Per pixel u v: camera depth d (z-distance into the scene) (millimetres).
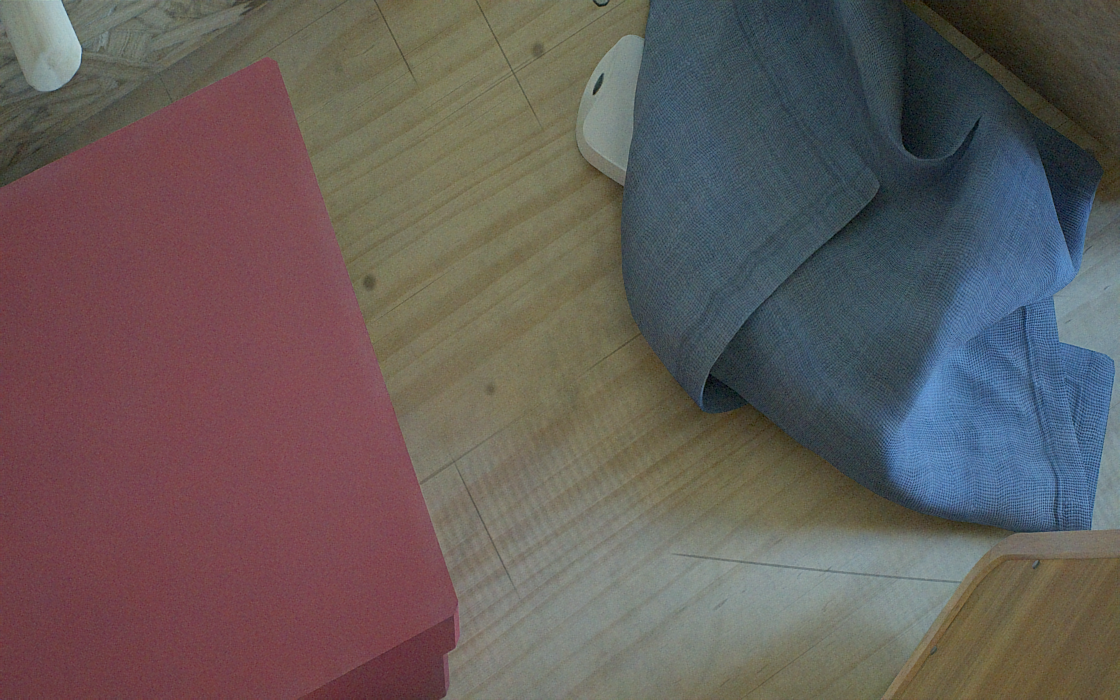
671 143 644
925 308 620
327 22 677
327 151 667
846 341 632
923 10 683
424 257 660
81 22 622
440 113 671
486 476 645
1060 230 639
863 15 641
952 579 641
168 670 536
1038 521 639
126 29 639
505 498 643
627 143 658
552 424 649
